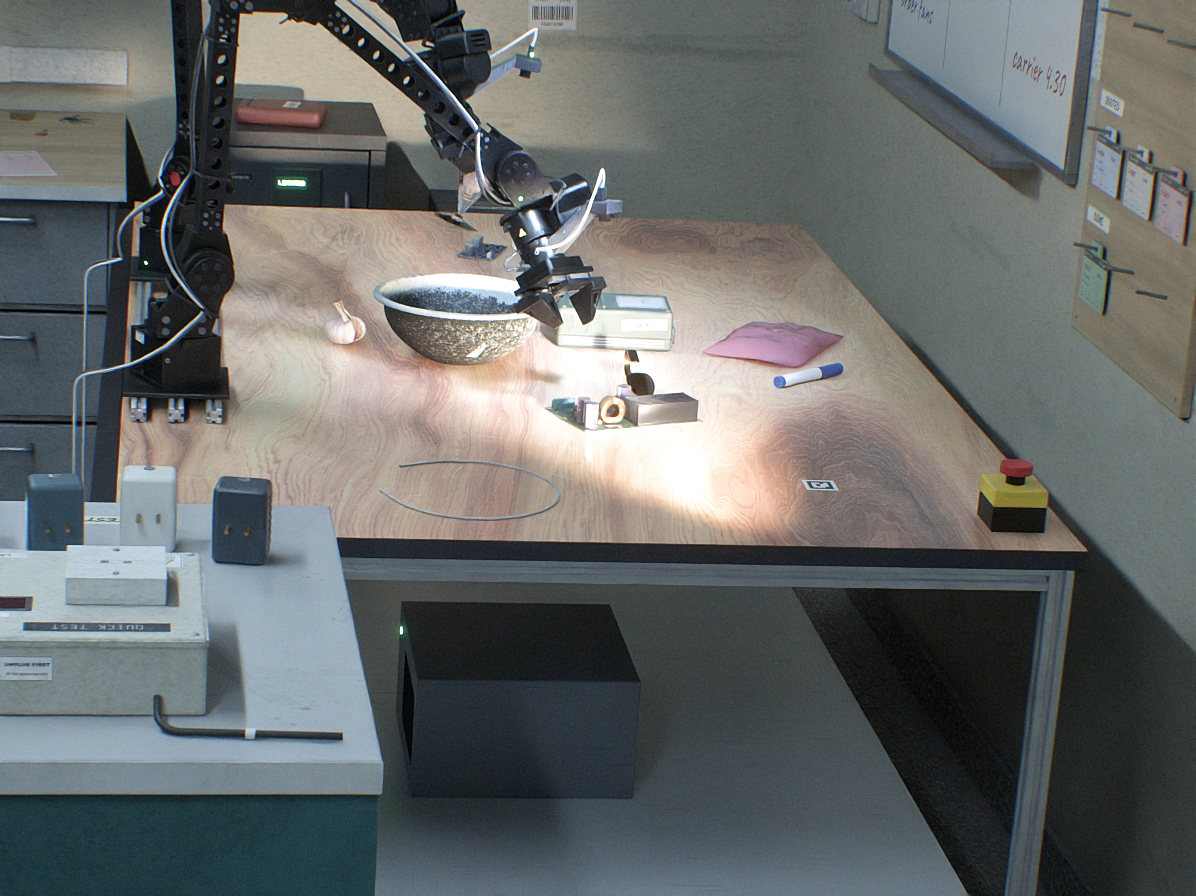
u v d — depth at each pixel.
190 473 3.656
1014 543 3.601
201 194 3.872
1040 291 4.612
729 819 4.111
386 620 4.778
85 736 2.410
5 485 5.548
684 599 4.965
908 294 5.377
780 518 3.635
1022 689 4.668
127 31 5.997
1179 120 3.973
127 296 4.478
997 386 4.828
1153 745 4.081
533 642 4.224
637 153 6.230
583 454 3.839
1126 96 4.183
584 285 4.043
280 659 2.602
